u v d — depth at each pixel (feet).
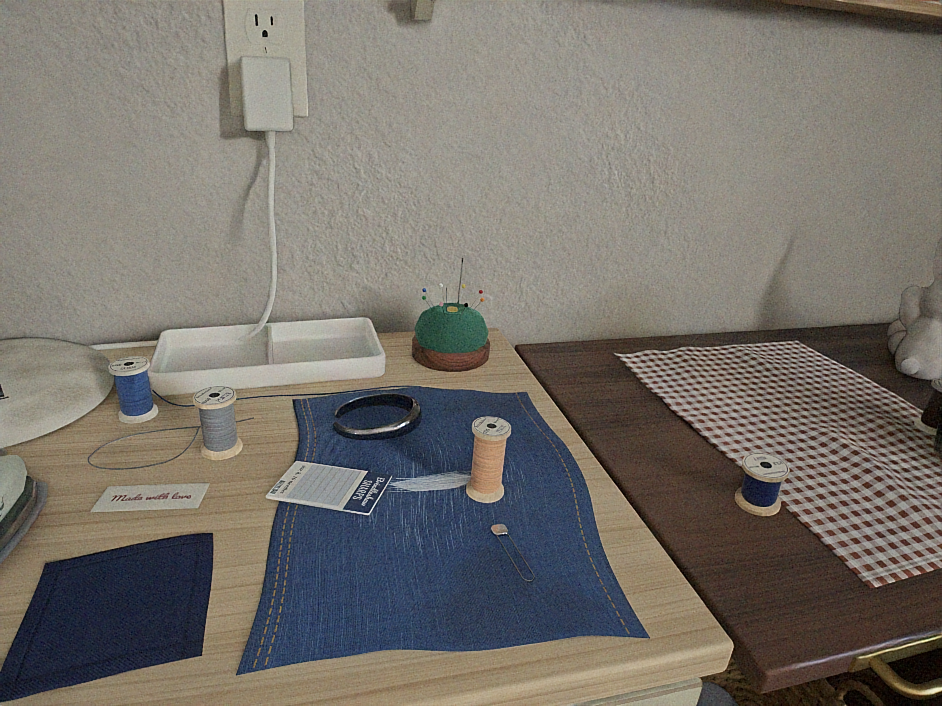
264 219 2.024
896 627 1.145
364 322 2.097
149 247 1.974
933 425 1.805
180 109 1.835
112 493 1.296
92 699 0.868
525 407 1.723
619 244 2.363
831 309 2.743
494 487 1.322
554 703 0.962
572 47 2.026
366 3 1.835
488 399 1.749
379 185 2.066
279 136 1.932
